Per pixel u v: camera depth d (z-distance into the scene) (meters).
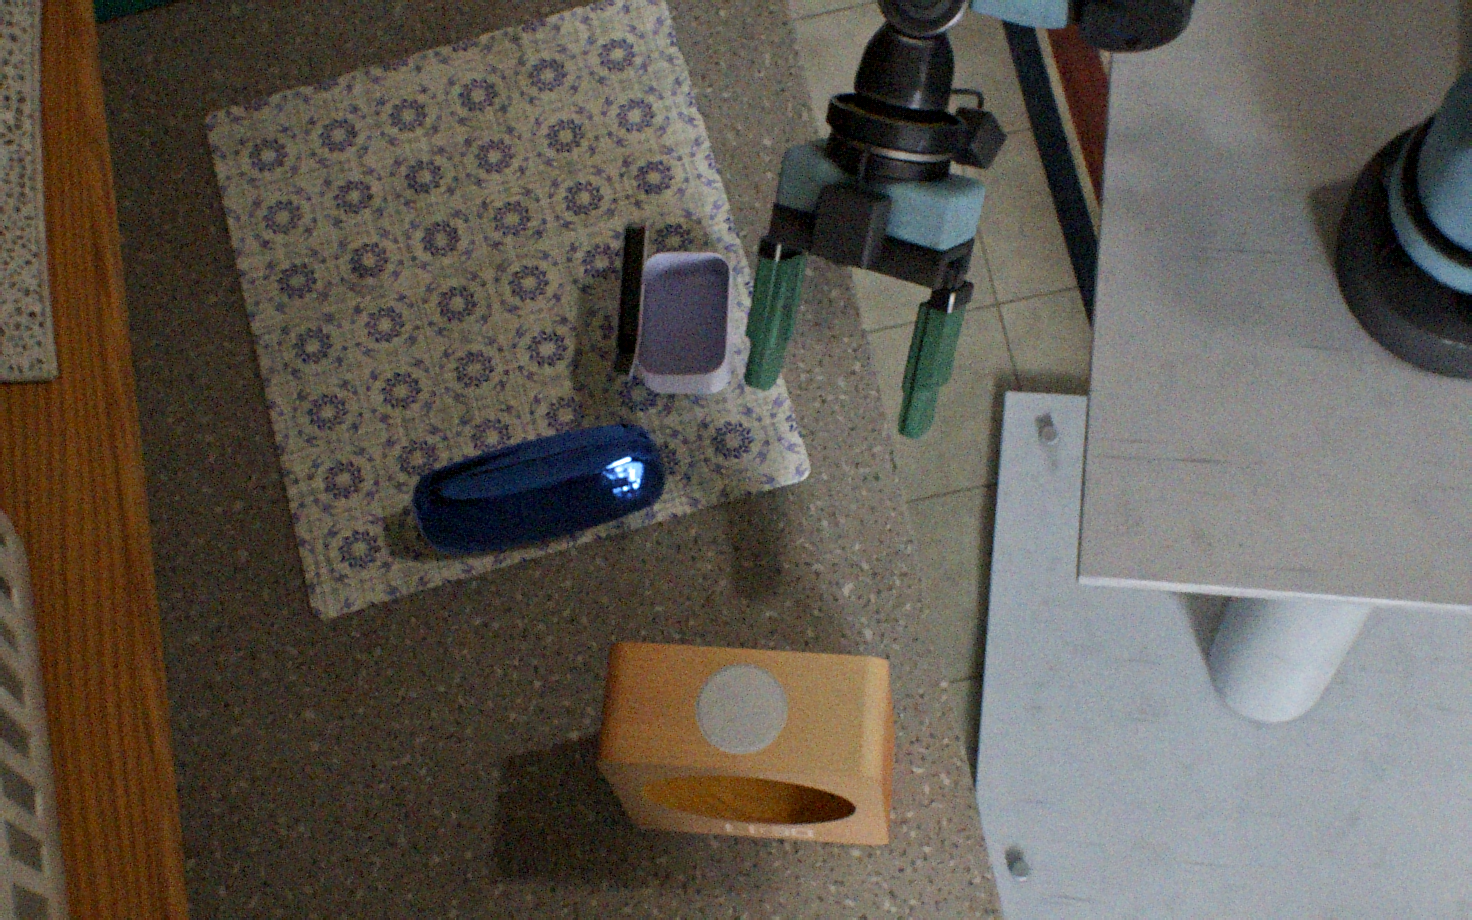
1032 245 2.433
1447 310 1.321
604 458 1.340
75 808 0.921
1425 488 1.331
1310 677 2.061
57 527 0.965
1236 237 1.399
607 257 1.465
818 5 2.562
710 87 1.505
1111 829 2.188
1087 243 2.423
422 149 1.506
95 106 1.043
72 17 1.055
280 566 1.413
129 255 1.501
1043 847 2.188
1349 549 1.323
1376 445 1.343
